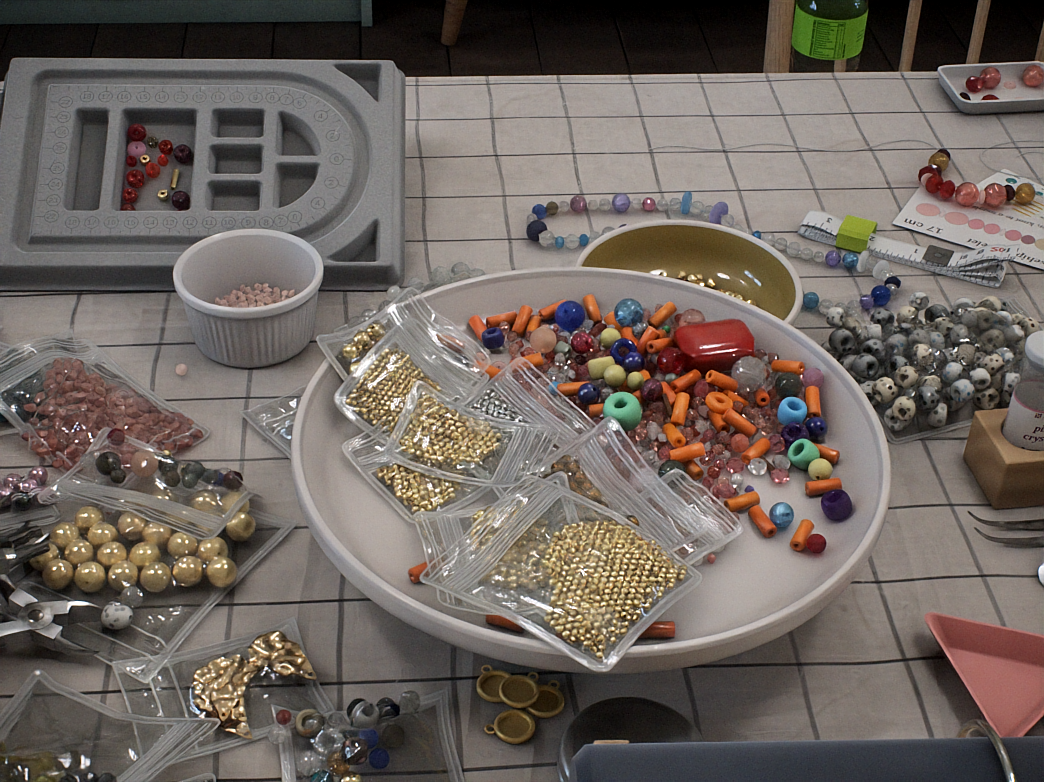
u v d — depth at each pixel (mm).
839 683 637
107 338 802
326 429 666
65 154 852
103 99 870
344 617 658
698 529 622
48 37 2716
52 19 2750
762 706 627
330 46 2721
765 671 641
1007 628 646
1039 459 706
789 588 608
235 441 743
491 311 737
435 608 594
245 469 727
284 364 789
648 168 948
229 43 2719
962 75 1041
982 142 985
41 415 743
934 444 756
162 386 773
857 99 1024
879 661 647
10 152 851
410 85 1021
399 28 2781
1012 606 674
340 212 849
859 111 1011
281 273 816
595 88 1025
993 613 670
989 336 790
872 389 762
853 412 675
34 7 2735
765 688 634
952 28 2848
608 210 910
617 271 743
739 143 975
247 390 773
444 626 568
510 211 906
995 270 859
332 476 649
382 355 678
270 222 839
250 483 720
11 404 748
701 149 968
